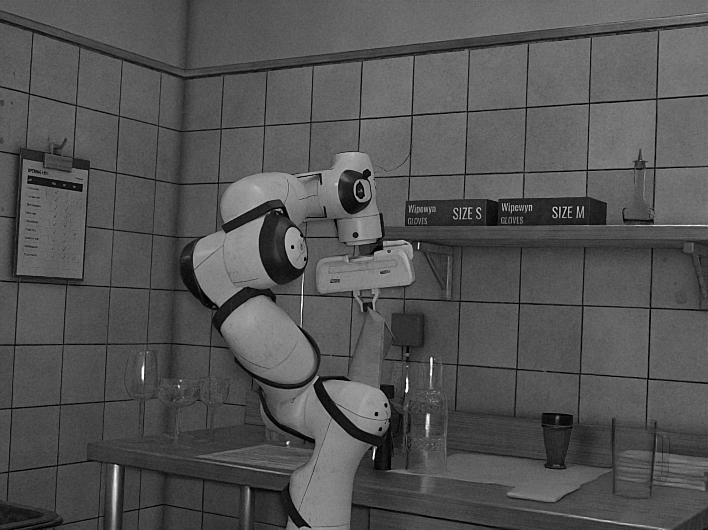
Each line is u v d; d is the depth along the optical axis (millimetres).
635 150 2301
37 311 2572
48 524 2093
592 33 2369
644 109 2295
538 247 2411
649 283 2268
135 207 2860
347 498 1781
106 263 2770
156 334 2941
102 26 2742
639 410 2264
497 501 1812
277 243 1591
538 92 2432
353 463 1767
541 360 2391
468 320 2495
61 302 2638
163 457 2195
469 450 2448
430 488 1916
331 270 2100
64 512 2657
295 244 1610
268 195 1689
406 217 2409
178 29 2997
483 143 2501
